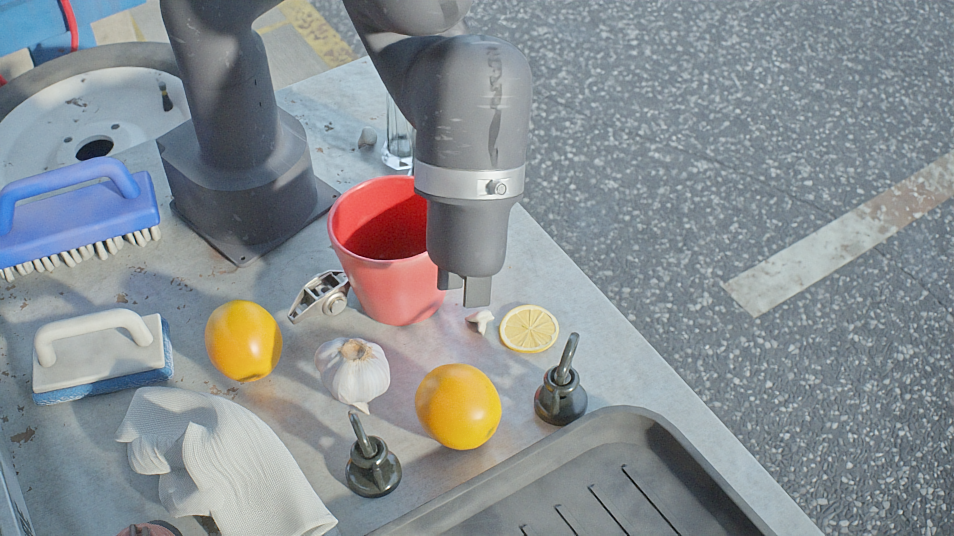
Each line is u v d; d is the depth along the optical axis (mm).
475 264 721
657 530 739
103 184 1011
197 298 960
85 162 960
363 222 931
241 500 759
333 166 1084
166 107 1486
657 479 773
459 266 726
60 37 1798
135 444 793
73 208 988
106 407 870
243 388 878
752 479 768
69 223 972
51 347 870
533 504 767
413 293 878
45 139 1476
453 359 885
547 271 952
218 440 755
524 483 781
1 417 867
